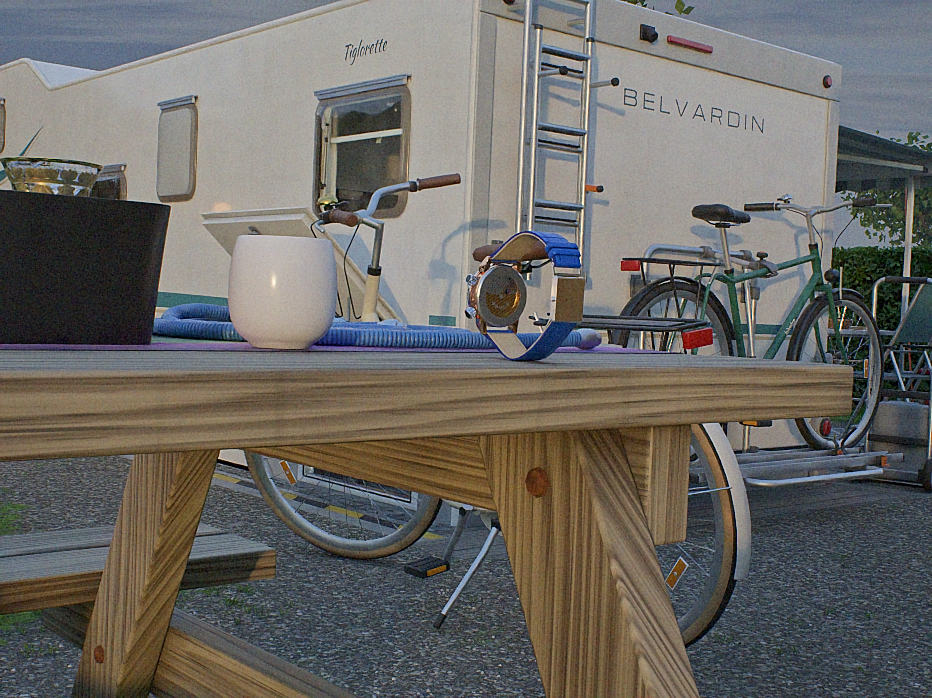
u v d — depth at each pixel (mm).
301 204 5015
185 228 5811
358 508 4497
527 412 702
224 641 1284
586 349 1043
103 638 1361
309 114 4973
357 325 1095
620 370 753
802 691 2497
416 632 2820
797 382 879
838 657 2758
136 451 544
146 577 1279
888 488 5569
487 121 4195
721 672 2605
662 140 4824
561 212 4475
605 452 800
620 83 4645
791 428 5518
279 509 3653
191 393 560
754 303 5187
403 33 4482
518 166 4166
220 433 571
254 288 781
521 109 4157
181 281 5839
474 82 4164
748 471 4305
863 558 3911
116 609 1335
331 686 1150
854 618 3123
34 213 711
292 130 5073
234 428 576
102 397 532
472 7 4171
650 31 4664
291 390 596
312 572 3389
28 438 511
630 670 752
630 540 781
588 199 4565
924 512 4906
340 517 4254
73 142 6877
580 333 1027
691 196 4961
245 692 1205
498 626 2902
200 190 5697
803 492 5325
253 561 1554
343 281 4261
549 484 809
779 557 3871
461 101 4220
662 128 4820
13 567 1412
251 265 783
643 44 4695
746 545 2416
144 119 6168
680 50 4841
